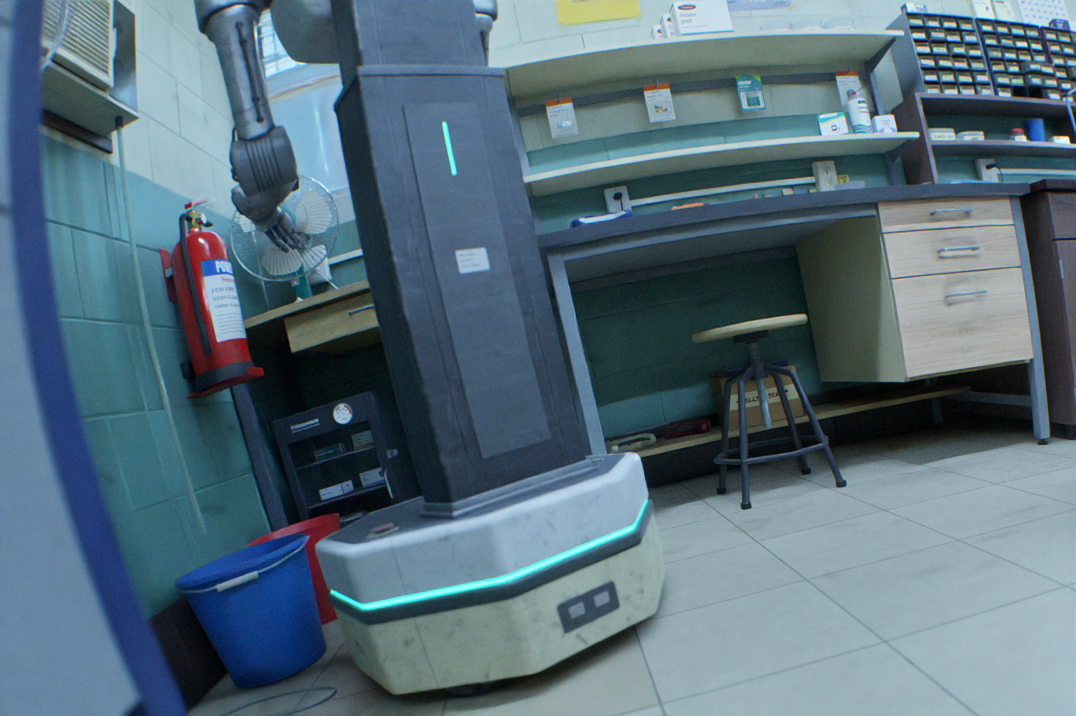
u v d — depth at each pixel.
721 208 1.453
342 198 1.868
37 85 0.203
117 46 0.859
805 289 2.148
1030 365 1.750
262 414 1.782
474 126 0.827
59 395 0.254
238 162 0.816
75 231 0.914
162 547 1.174
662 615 1.135
